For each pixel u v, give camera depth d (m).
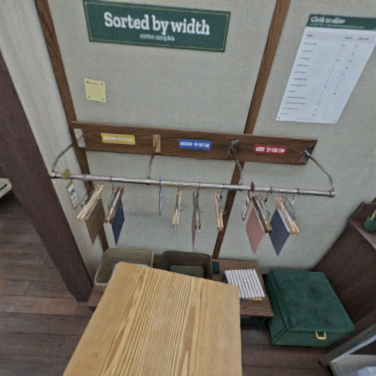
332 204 1.327
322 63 0.862
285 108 0.974
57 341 1.425
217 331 0.678
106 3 0.763
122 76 0.909
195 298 0.758
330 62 0.859
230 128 1.040
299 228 1.468
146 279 0.804
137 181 0.864
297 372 1.376
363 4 0.750
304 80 0.901
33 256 1.933
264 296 1.409
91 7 0.771
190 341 0.650
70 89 0.946
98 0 0.759
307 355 1.456
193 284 0.800
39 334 1.450
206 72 0.892
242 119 1.011
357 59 0.850
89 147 1.095
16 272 1.798
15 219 2.280
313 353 1.467
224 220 1.429
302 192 0.879
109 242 1.613
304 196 1.292
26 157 0.853
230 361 0.617
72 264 1.322
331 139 1.063
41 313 1.556
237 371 0.599
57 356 1.361
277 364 1.404
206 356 0.623
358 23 0.781
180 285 0.794
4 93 0.704
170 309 0.722
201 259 1.554
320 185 1.239
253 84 0.916
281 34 0.807
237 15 0.776
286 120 1.008
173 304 0.736
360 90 0.921
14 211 2.375
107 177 0.863
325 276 1.511
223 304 0.748
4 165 0.880
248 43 0.827
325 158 1.129
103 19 0.791
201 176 1.219
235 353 0.633
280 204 1.010
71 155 1.097
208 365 0.606
